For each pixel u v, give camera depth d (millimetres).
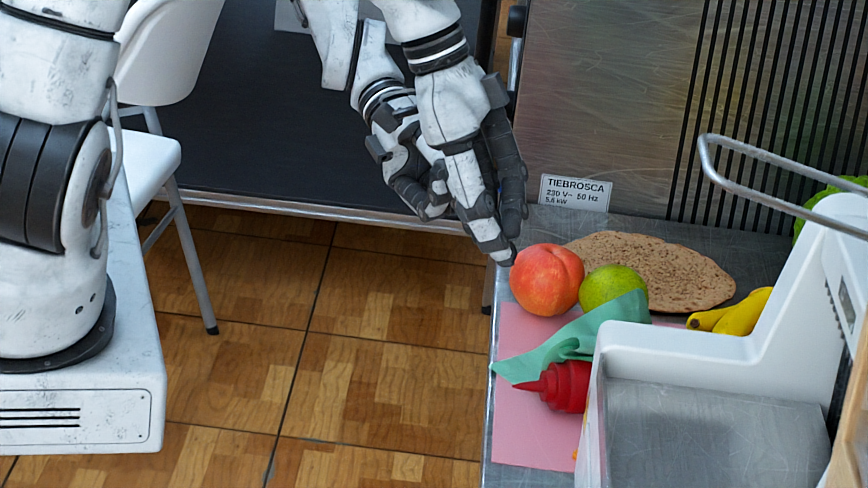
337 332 3963
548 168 2364
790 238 2363
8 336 1531
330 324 3993
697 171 2353
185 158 4151
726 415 1589
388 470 3470
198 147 4220
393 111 1796
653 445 1527
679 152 2344
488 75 1753
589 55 2301
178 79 3361
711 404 1604
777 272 2259
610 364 1626
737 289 2199
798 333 1603
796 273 1590
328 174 4162
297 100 4579
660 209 2377
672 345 1632
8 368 1547
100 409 1575
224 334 3894
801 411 1612
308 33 5067
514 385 1849
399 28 1725
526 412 1862
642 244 2281
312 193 4052
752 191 1354
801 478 1505
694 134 2333
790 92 2304
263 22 5117
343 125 4457
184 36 3294
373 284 4201
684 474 1489
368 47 2086
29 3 1439
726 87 2307
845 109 2308
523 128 2344
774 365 1617
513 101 2392
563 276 2030
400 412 3677
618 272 2016
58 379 1556
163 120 4349
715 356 1622
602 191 2371
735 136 2331
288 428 3570
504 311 2068
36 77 1441
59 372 1559
